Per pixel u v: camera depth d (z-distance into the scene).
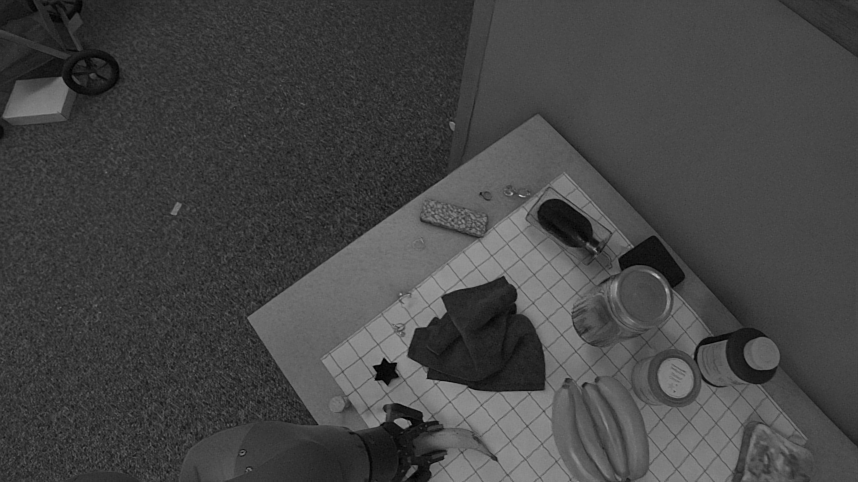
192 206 1.633
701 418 0.704
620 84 0.718
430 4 2.032
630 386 0.723
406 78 1.862
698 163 0.678
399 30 1.964
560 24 0.744
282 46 1.921
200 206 1.633
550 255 0.805
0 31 1.426
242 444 0.430
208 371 1.421
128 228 1.596
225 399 1.391
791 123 0.515
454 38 1.953
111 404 1.369
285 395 1.402
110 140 1.736
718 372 0.680
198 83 1.843
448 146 1.744
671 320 0.764
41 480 1.278
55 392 1.375
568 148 0.889
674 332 0.757
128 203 1.633
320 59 1.895
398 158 1.720
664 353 0.667
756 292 0.722
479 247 0.808
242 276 1.540
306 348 0.739
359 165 1.706
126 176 1.675
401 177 1.691
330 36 1.945
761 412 0.708
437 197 0.843
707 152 0.651
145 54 1.906
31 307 1.477
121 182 1.665
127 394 1.383
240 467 0.410
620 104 0.745
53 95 1.751
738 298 0.767
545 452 0.685
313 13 1.999
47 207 1.621
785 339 0.722
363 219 1.627
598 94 0.774
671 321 0.764
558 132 0.938
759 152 0.575
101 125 1.763
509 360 0.733
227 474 0.408
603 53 0.707
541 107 0.934
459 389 0.720
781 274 0.657
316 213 1.631
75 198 1.637
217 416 1.371
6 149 1.716
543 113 0.941
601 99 0.776
